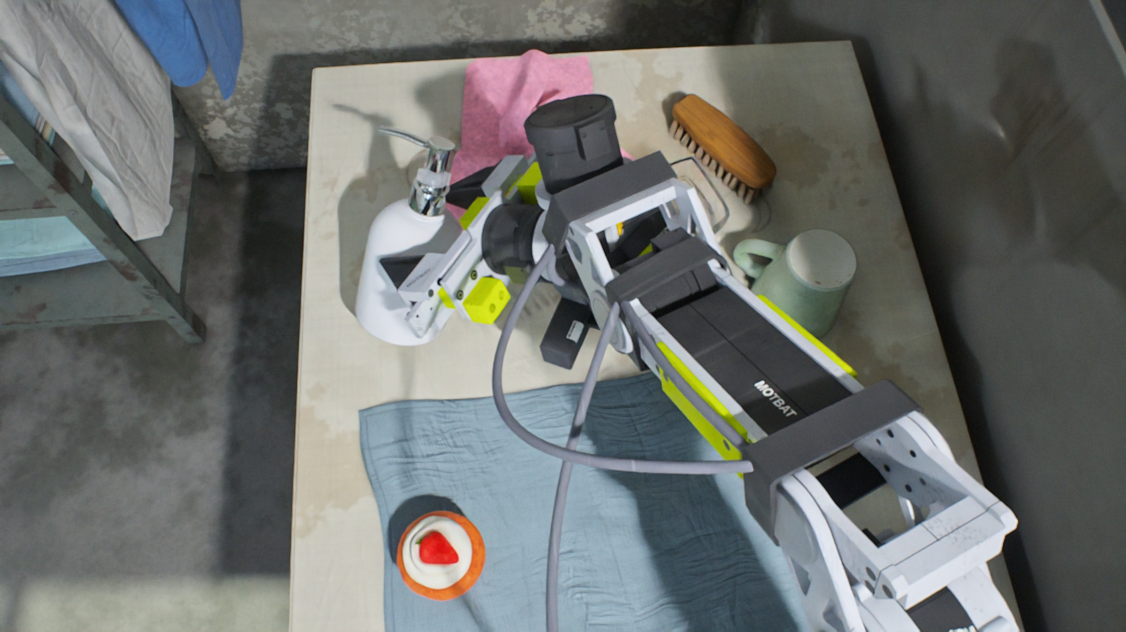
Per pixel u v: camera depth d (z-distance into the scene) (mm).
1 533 1529
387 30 1513
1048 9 680
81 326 1705
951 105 843
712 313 478
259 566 1513
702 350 457
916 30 901
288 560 1519
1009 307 768
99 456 1593
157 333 1700
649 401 812
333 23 1486
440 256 636
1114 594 649
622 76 978
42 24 861
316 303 852
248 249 1784
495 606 732
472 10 1486
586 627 725
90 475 1577
